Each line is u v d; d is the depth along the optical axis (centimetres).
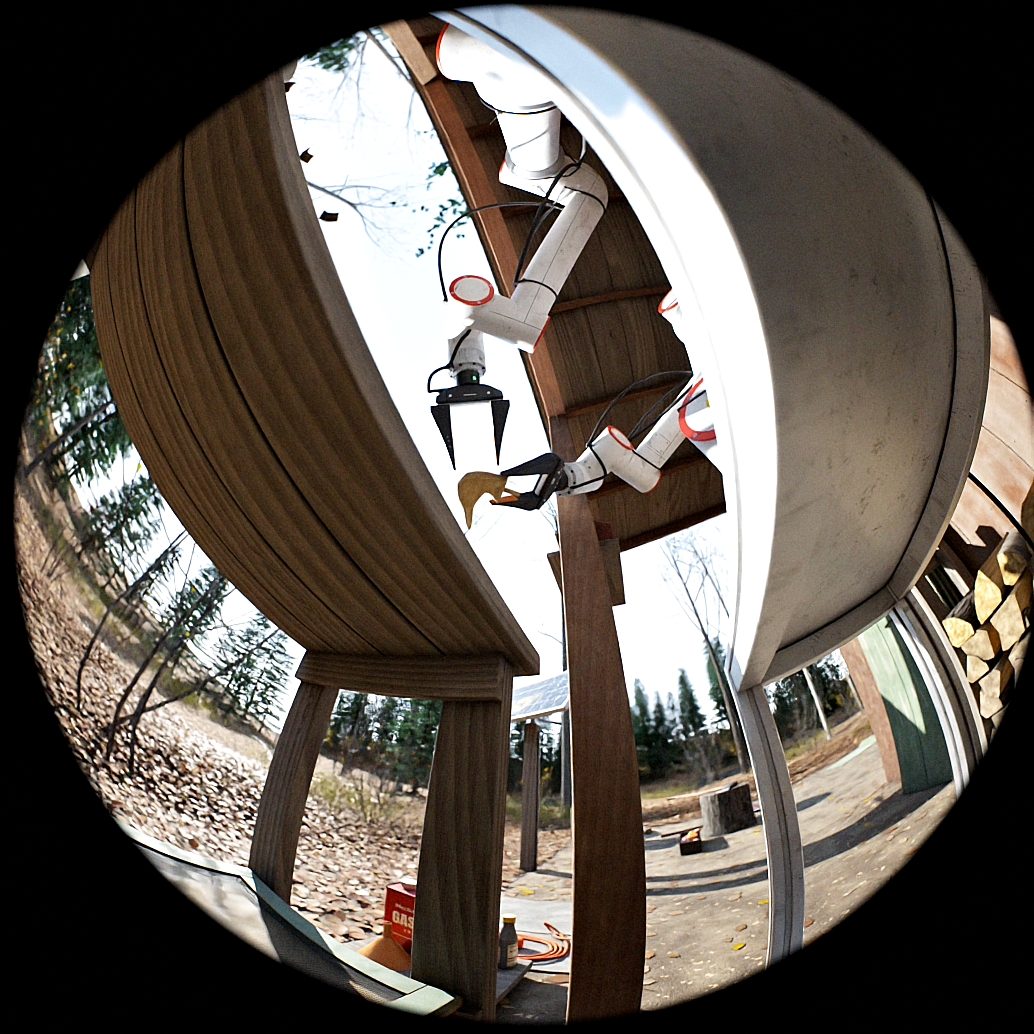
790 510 10.6
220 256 7.7
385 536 23.6
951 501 8.7
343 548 25.4
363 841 120.7
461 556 25.8
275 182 5.5
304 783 24.9
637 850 18.0
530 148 21.7
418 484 21.3
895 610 20.0
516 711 176.8
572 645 45.8
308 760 28.2
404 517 22.2
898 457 11.2
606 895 13.6
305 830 89.6
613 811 23.4
